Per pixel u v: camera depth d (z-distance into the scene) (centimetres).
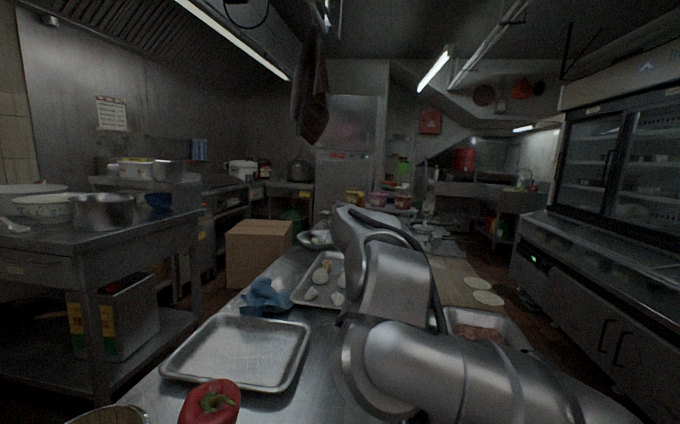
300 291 77.5
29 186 130.1
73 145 184.5
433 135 432.9
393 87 430.6
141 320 129.1
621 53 251.9
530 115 328.7
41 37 163.4
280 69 227.4
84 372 114.1
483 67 330.2
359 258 17.8
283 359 53.1
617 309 147.0
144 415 35.0
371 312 15.4
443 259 105.8
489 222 418.7
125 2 180.7
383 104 357.1
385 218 27.6
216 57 276.9
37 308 148.3
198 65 269.7
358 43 304.3
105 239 97.8
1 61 148.5
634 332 134.3
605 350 149.6
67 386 107.2
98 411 35.1
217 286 236.8
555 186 250.4
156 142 248.9
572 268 184.2
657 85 151.5
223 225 342.3
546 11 219.9
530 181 374.8
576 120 229.1
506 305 233.6
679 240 138.4
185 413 34.6
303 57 142.5
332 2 124.0
